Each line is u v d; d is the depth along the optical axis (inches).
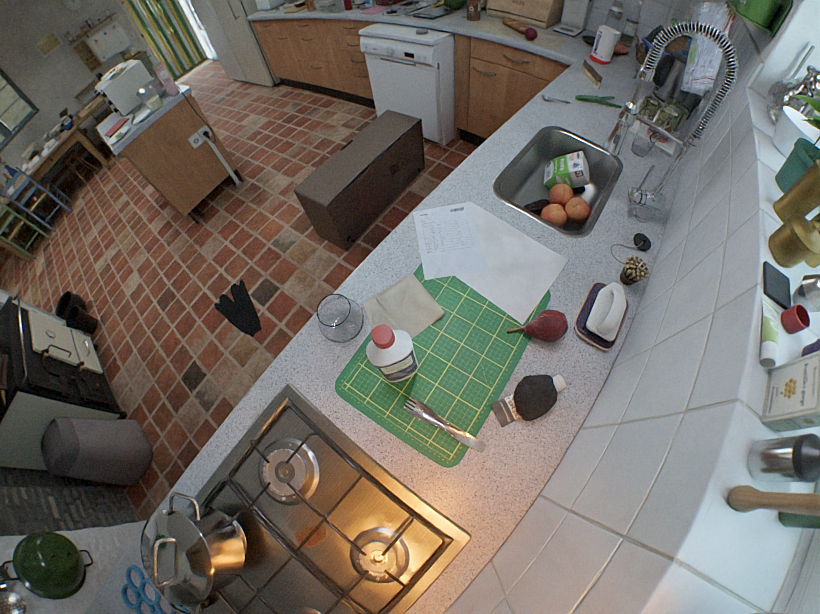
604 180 36.14
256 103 112.31
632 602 6.19
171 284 75.47
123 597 16.52
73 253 90.21
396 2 64.93
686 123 36.50
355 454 22.21
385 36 59.44
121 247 85.77
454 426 22.67
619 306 21.54
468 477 21.16
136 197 96.76
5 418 31.12
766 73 14.60
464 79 66.28
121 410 61.25
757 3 11.87
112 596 16.74
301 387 24.97
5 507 23.44
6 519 22.23
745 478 6.59
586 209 33.13
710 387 9.68
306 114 101.89
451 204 31.38
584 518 12.64
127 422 55.99
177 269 77.43
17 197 77.71
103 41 93.02
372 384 24.50
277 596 17.84
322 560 19.10
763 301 8.81
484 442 22.10
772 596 4.53
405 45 59.06
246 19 84.82
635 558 7.60
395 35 57.86
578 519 12.98
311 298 69.07
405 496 20.69
